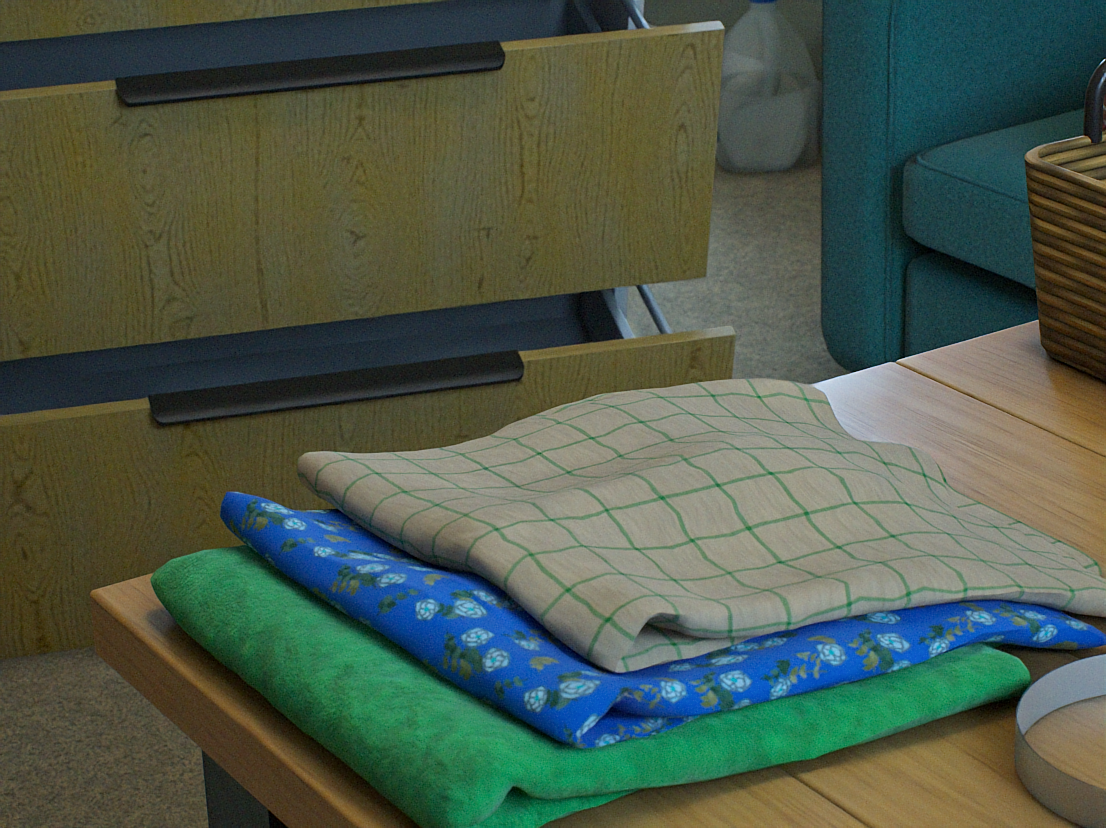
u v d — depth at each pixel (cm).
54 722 257.4
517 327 312.9
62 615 268.4
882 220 282.3
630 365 268.2
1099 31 288.2
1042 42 284.0
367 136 257.3
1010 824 91.7
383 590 98.8
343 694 95.8
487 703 94.7
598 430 114.1
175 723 105.9
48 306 259.2
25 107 246.5
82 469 258.8
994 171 266.6
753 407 119.0
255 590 103.1
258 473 264.4
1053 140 270.9
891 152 279.1
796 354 339.4
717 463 106.7
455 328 312.2
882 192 281.1
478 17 301.0
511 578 98.1
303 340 307.8
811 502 105.4
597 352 266.3
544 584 97.3
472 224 266.0
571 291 273.7
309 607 101.4
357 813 93.8
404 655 97.8
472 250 267.8
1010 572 102.7
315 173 258.2
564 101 260.5
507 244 268.4
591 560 98.7
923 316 281.7
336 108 254.7
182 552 267.6
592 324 310.4
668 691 92.3
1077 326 127.8
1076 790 91.1
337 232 262.6
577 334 312.1
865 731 96.0
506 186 264.5
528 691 92.3
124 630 108.3
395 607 97.8
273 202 258.9
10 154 248.8
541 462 111.7
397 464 111.0
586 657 95.3
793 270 368.3
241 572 104.7
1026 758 93.5
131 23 255.4
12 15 251.9
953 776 94.8
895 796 93.7
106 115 249.0
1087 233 125.0
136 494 262.1
